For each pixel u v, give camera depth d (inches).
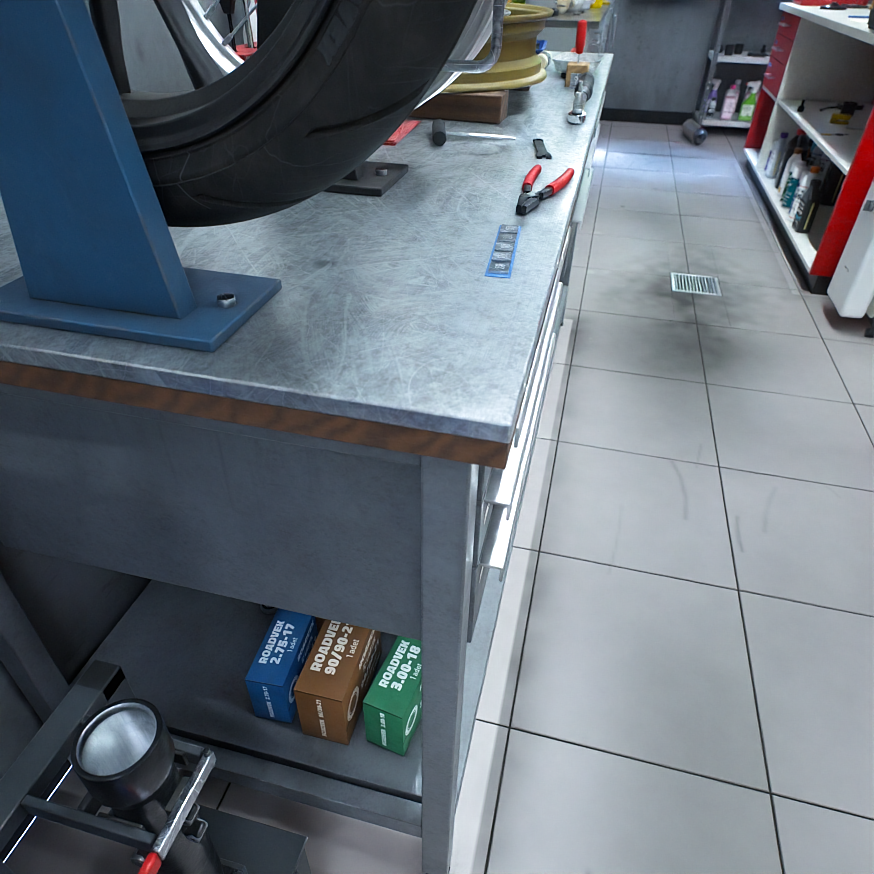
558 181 31.64
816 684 49.47
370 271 23.72
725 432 75.54
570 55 64.79
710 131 205.87
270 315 20.75
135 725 20.47
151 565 31.26
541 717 47.02
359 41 15.66
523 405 22.72
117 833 19.67
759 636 52.89
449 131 40.43
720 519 63.84
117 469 27.51
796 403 80.65
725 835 40.90
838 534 62.38
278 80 16.82
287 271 23.62
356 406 17.01
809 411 79.26
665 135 200.66
